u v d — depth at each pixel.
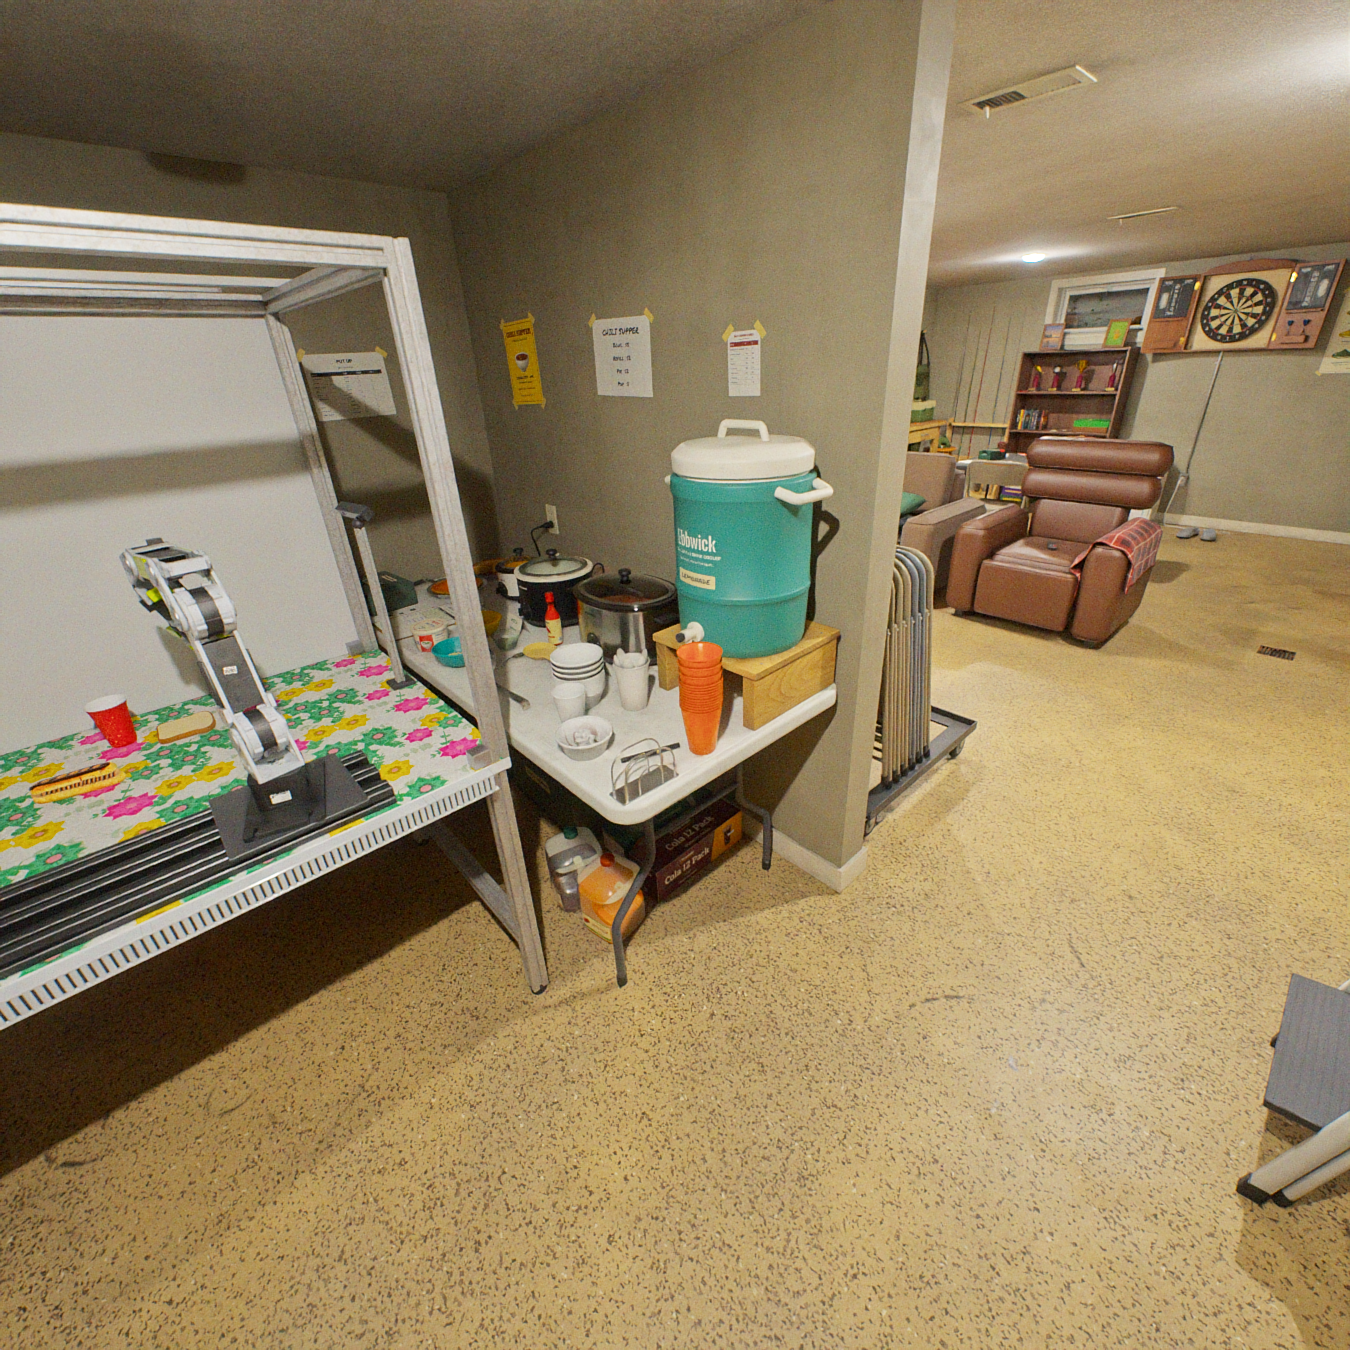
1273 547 5.028
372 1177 1.320
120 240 0.753
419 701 1.617
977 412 6.733
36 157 1.647
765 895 1.972
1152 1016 1.569
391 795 1.230
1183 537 5.333
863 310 1.322
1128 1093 1.410
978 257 4.505
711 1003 1.648
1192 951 1.731
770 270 1.450
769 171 1.373
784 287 1.438
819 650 1.569
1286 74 1.591
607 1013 1.634
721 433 1.428
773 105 1.319
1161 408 5.600
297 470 1.685
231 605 1.066
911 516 4.255
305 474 1.700
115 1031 1.642
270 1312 1.135
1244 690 3.003
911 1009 1.611
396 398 2.405
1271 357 4.999
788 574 1.395
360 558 2.488
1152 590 4.263
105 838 1.174
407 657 1.950
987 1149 1.322
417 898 2.018
